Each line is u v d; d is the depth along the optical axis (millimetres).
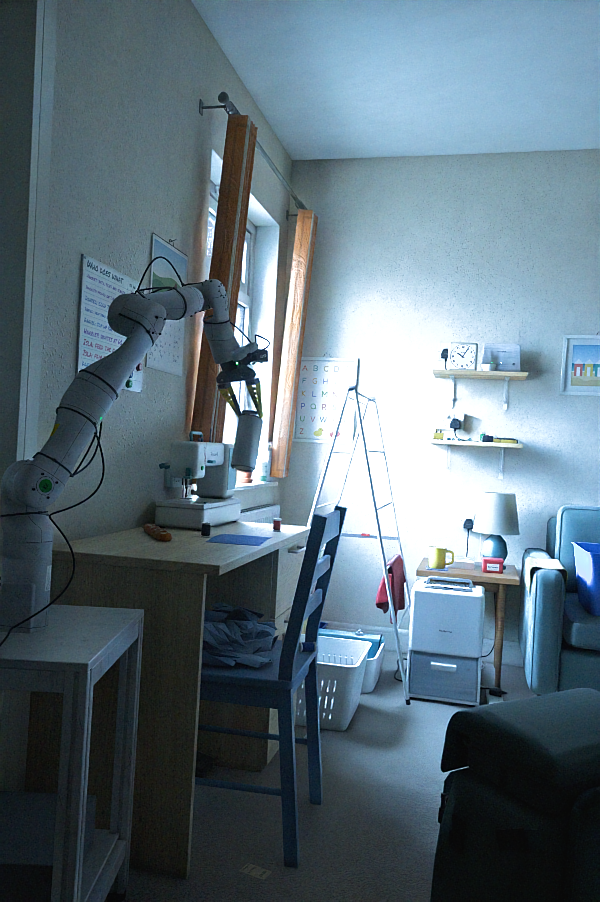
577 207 3763
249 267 3898
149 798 1831
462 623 3148
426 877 1876
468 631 3142
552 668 2968
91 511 2190
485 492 3735
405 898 1784
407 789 2351
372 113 3480
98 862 1590
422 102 3347
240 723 2423
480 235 3868
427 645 3180
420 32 2801
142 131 2372
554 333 3785
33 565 1486
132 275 2357
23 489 1459
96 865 1579
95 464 2197
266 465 3767
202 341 2822
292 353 3886
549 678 2968
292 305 3884
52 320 1942
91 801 1635
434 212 3920
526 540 3812
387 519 3970
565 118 3433
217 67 2960
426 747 2693
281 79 3209
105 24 2124
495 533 3566
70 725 1309
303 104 3428
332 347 4039
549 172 3794
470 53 2926
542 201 3801
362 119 3547
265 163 3630
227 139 2816
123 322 1627
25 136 1796
